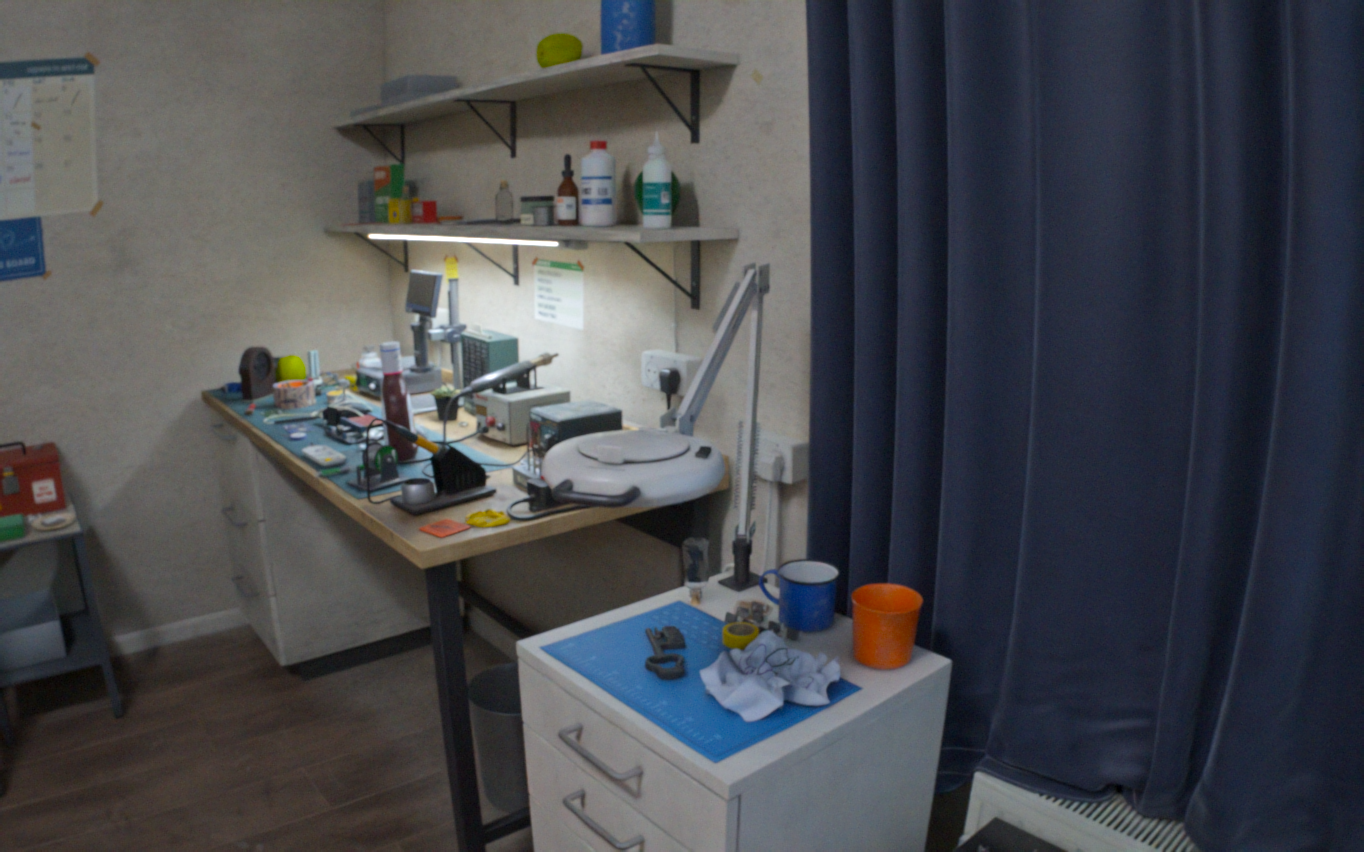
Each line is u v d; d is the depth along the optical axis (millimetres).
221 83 2464
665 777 1046
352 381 2563
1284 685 940
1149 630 1124
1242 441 976
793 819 1047
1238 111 865
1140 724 1134
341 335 2879
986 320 1196
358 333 2915
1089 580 1137
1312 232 818
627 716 1092
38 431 2313
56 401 2335
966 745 1334
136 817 1817
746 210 1665
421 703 2403
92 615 2133
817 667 1173
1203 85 896
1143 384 1066
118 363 2437
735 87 1631
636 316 1966
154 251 2445
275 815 1886
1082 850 1132
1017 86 1126
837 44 1298
